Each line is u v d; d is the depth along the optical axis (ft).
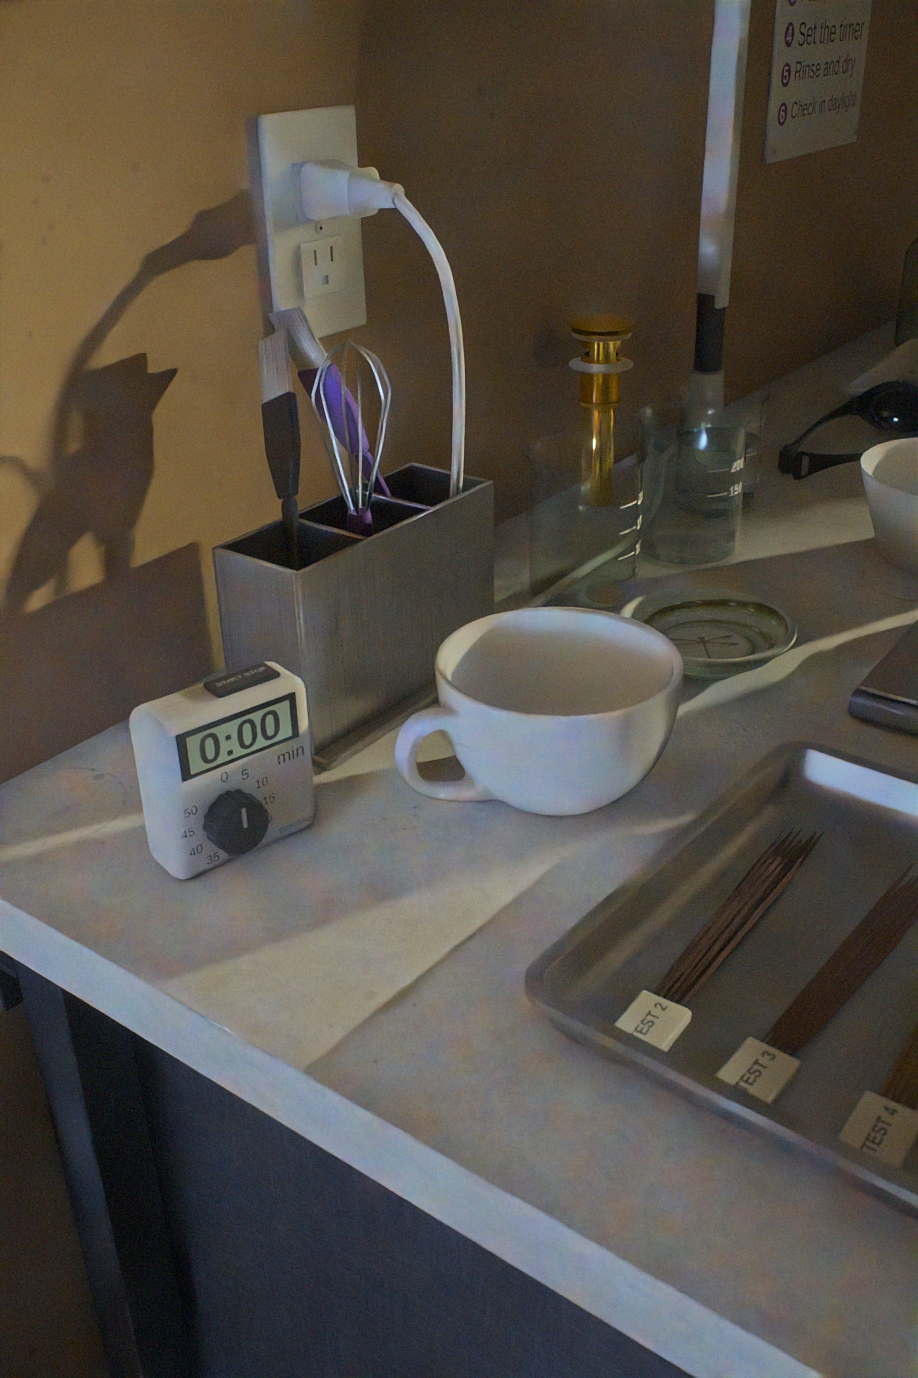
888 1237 1.282
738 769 2.045
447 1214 1.422
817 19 3.558
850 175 4.053
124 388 2.038
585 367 2.908
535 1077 1.479
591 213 2.954
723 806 1.825
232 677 1.798
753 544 2.854
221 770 1.771
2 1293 2.364
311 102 2.190
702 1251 1.273
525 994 1.601
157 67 1.929
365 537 2.043
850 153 4.008
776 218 3.718
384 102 2.328
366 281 2.416
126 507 2.105
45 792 2.027
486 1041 1.531
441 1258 1.948
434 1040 1.534
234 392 2.226
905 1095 1.409
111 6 1.841
